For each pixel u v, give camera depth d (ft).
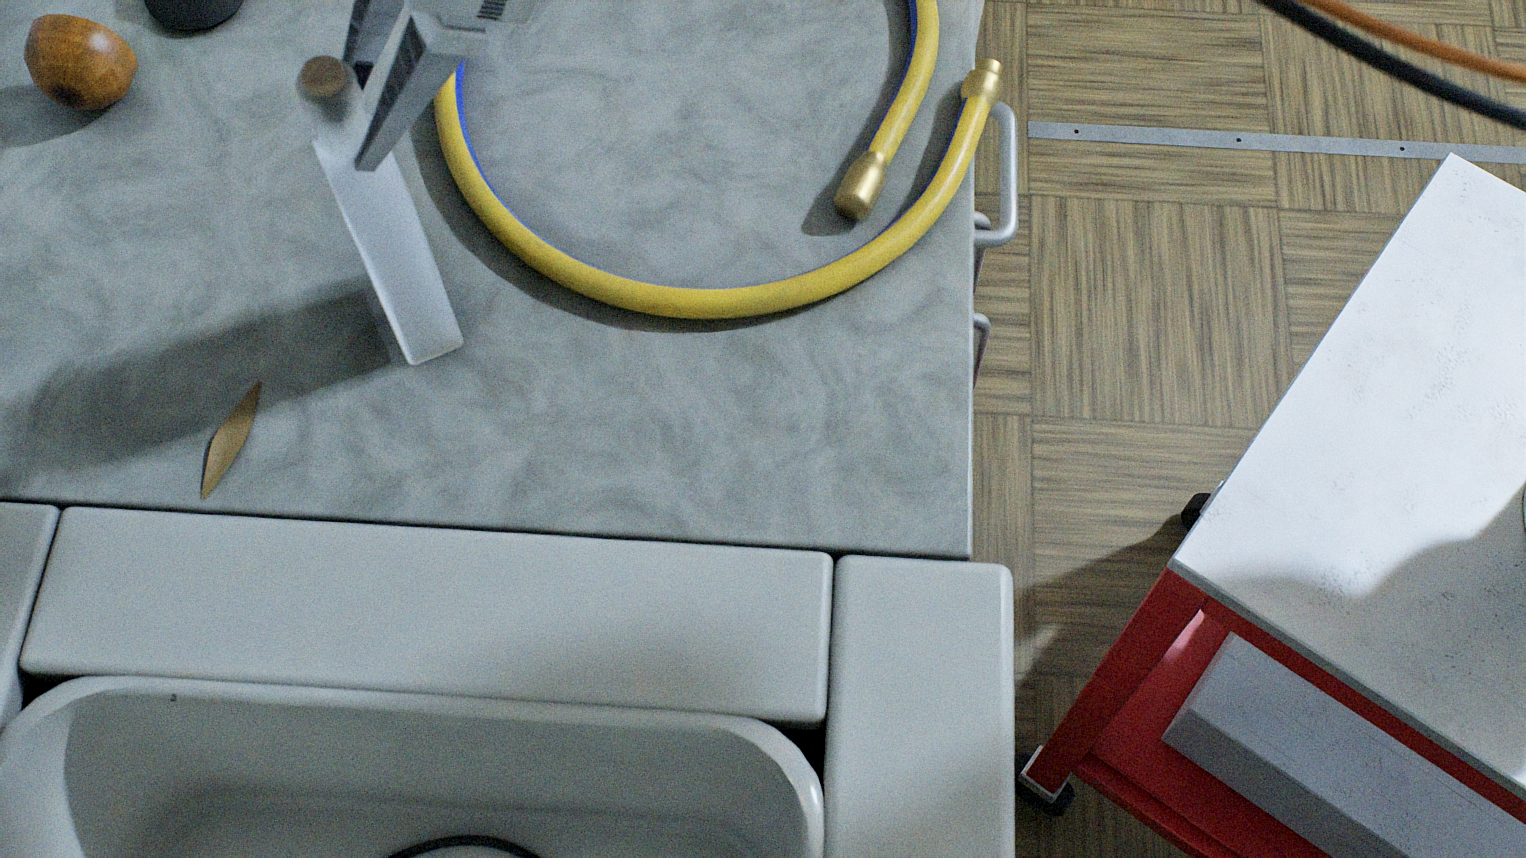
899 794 2.216
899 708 2.272
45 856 2.358
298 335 2.556
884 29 2.843
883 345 2.549
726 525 2.407
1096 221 5.978
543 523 2.408
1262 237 5.947
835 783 2.226
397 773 2.556
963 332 2.561
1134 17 6.425
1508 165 6.097
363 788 2.647
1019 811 4.976
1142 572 5.339
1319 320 5.784
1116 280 5.860
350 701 2.283
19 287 2.596
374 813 2.706
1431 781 3.970
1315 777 3.974
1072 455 5.536
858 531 2.403
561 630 2.324
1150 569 5.344
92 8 2.863
